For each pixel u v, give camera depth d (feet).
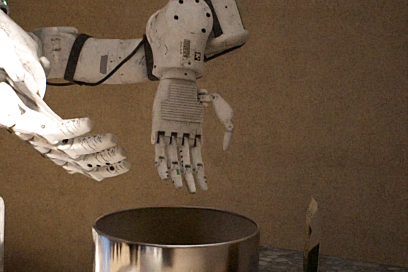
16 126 1.734
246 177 10.328
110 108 11.213
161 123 3.391
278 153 10.082
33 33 4.704
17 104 1.783
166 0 10.610
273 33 9.944
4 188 12.294
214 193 10.574
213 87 10.417
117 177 11.280
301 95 9.856
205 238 3.511
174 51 3.400
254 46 10.083
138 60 4.634
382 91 9.376
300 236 10.059
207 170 10.588
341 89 9.608
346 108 9.603
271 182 10.169
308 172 9.919
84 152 1.678
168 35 3.409
